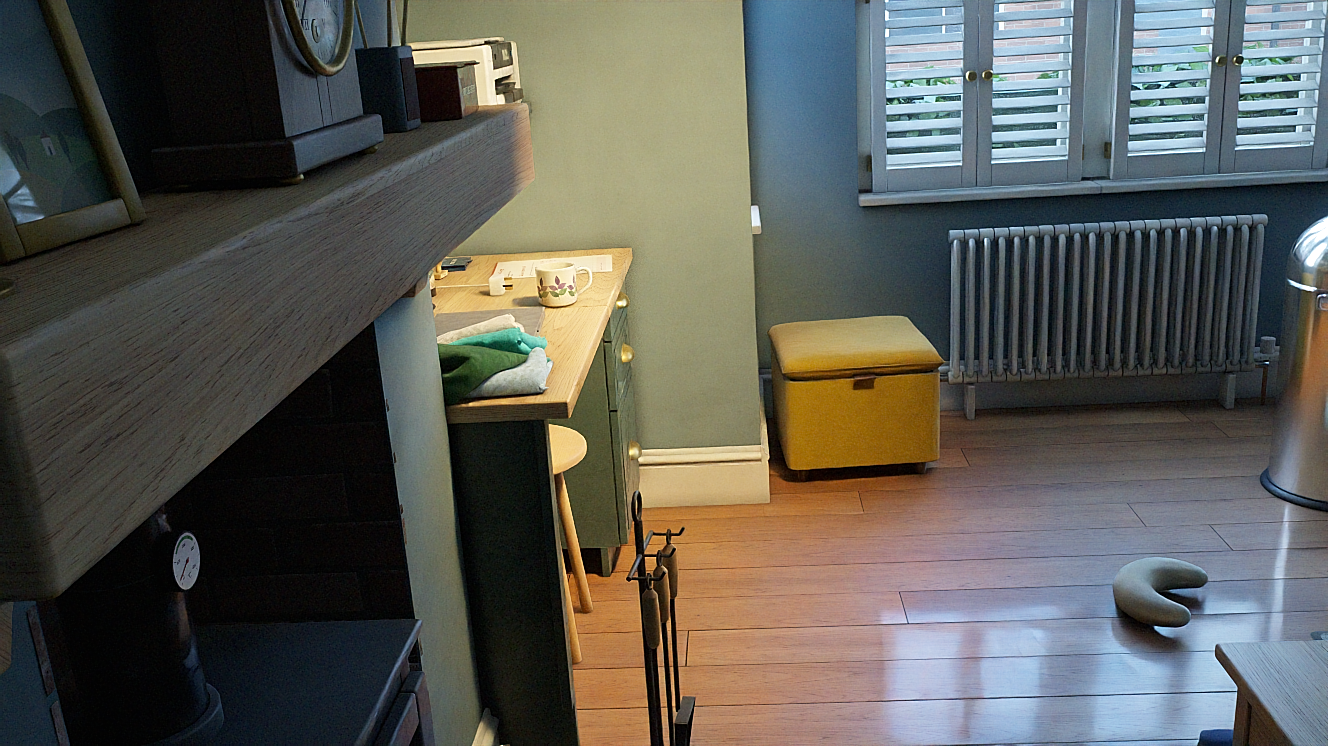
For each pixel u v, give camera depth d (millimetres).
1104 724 2233
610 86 3026
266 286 753
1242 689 1608
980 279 3785
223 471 1657
